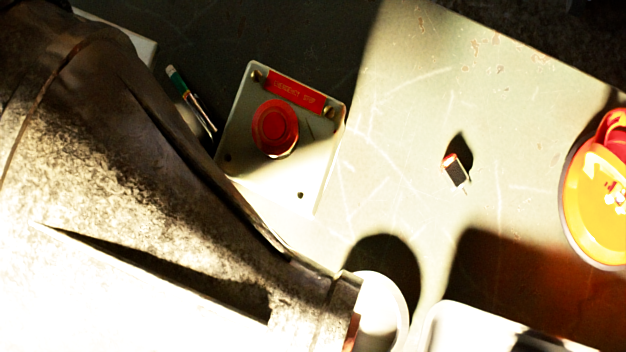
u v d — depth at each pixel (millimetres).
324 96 697
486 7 1307
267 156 695
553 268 742
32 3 539
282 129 668
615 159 654
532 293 740
